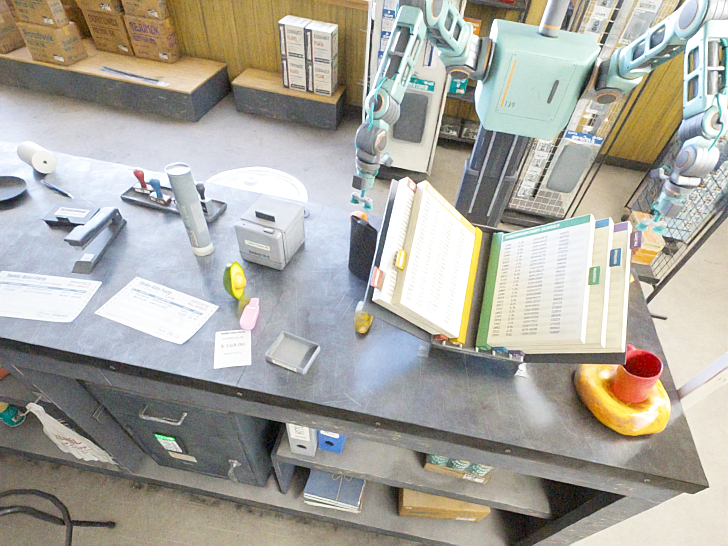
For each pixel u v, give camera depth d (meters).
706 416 2.194
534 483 1.316
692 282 2.932
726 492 1.927
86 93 3.549
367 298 0.816
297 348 0.930
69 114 3.420
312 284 1.070
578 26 2.141
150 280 1.014
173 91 3.404
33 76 3.513
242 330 0.947
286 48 3.400
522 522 1.639
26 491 1.378
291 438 1.203
